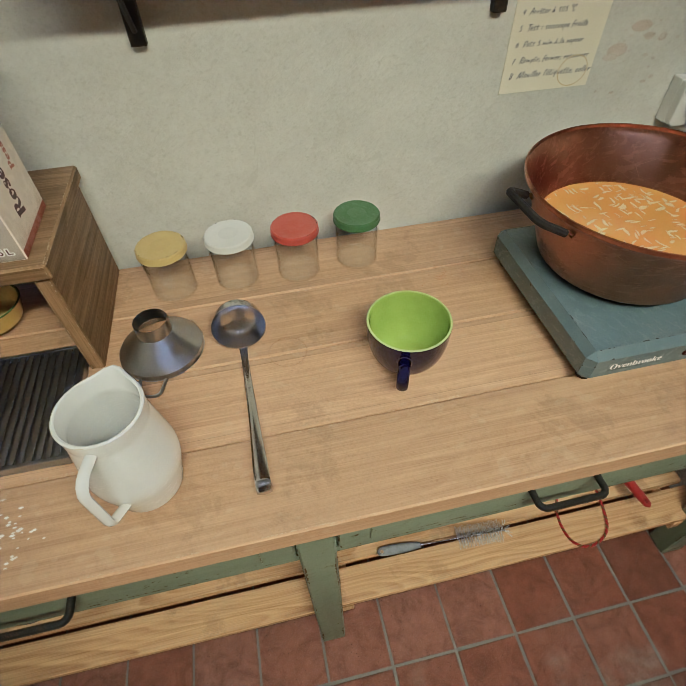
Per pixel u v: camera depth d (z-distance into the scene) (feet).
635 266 2.041
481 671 3.927
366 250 3.108
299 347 2.568
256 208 2.987
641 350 2.231
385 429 2.222
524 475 2.055
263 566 2.452
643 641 4.037
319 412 2.292
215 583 3.839
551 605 4.237
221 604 3.737
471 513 2.458
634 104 3.025
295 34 2.337
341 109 2.652
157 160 2.638
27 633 2.012
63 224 2.221
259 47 2.345
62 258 2.207
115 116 2.431
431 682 3.886
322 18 2.312
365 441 2.182
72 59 2.214
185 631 3.619
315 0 2.252
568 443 2.152
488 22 2.486
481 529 3.892
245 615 3.682
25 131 2.391
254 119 2.591
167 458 1.832
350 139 2.791
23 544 1.908
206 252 3.144
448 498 2.003
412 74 2.597
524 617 4.181
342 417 2.270
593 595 4.281
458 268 2.968
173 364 2.439
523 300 2.768
